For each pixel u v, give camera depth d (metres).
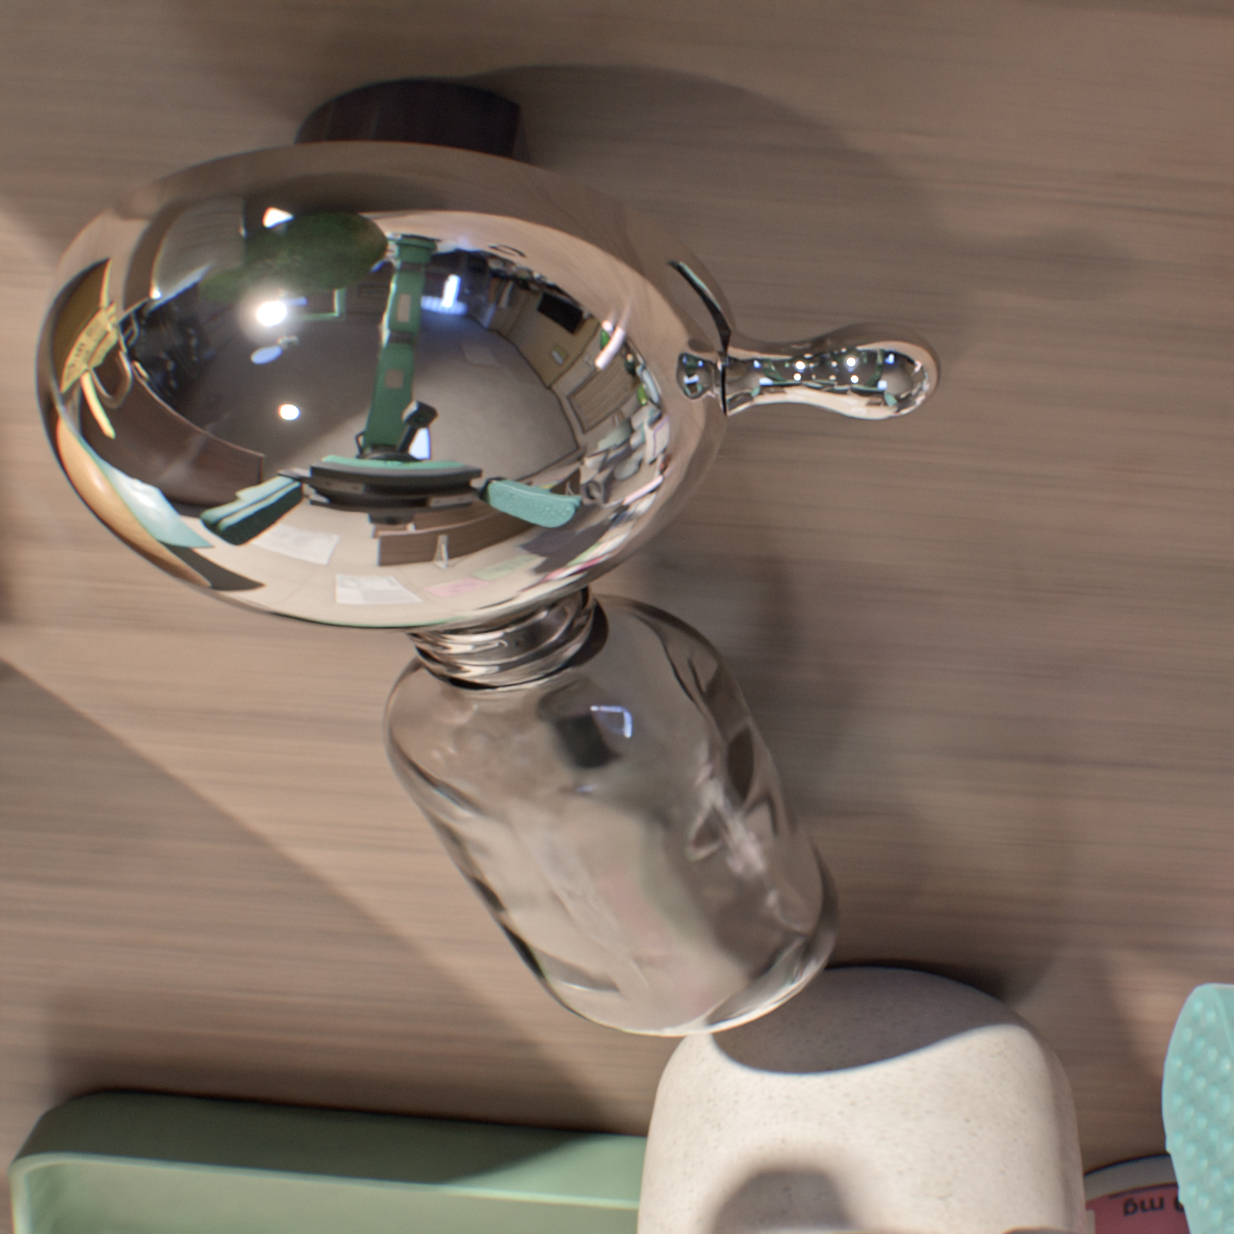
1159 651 0.379
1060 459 0.346
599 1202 0.489
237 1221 0.538
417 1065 0.487
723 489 0.352
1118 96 0.295
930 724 0.395
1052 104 0.296
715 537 0.360
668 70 0.293
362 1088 0.495
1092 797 0.410
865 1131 0.418
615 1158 0.497
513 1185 0.489
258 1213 0.534
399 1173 0.487
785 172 0.305
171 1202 0.531
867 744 0.399
